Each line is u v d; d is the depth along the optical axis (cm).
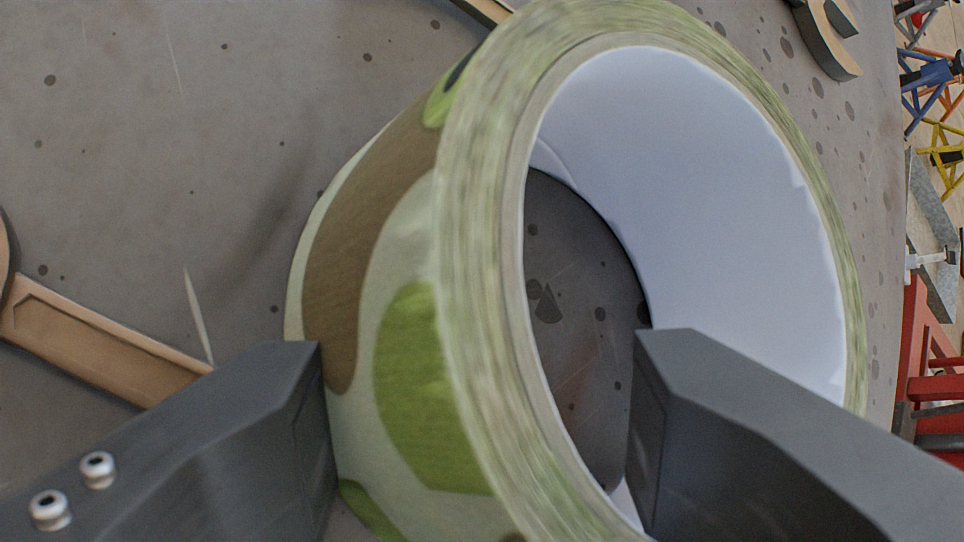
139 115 10.5
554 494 6.9
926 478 5.2
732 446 6.8
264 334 11.3
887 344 24.0
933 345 193.2
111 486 5.6
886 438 6.0
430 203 6.9
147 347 9.5
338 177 11.3
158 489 5.7
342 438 9.3
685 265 14.9
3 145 9.1
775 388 7.3
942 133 242.8
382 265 7.7
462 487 7.0
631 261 16.0
